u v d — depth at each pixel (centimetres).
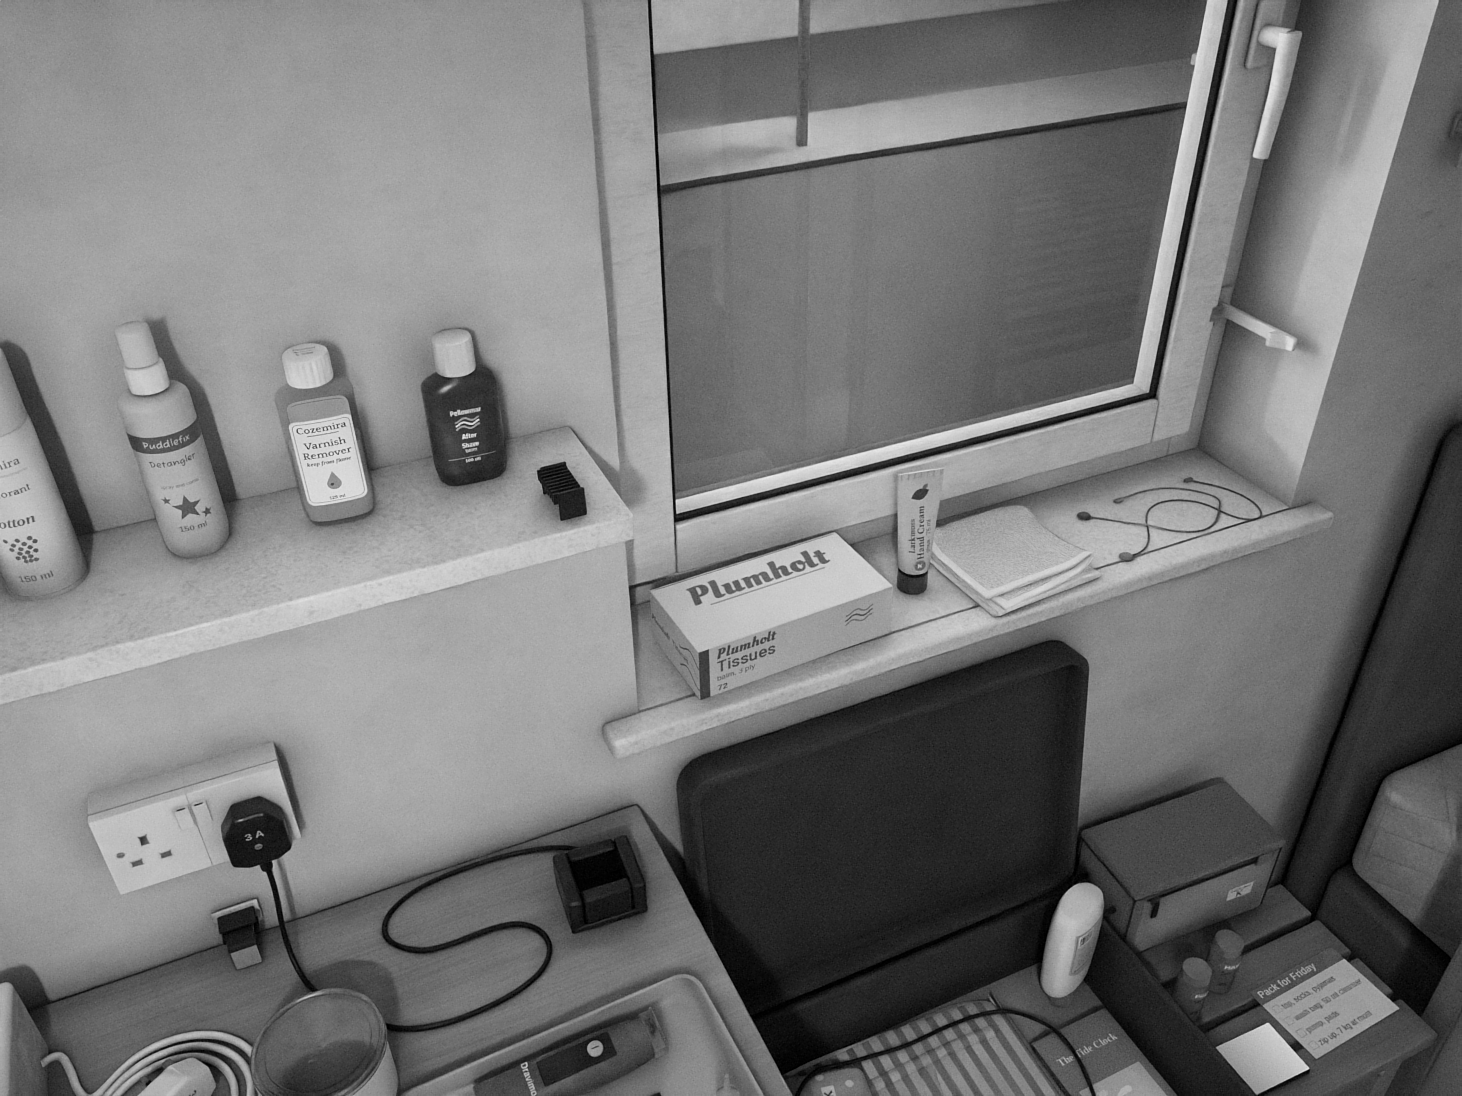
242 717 101.3
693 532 129.8
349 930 113.5
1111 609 144.0
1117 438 150.3
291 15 76.2
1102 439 149.2
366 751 108.6
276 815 101.5
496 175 86.8
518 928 113.4
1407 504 159.2
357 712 106.0
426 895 116.7
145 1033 104.9
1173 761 168.1
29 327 79.2
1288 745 179.5
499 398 96.0
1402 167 125.7
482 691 110.6
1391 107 123.1
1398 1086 161.2
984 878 152.0
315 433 83.6
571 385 98.1
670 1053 102.1
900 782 138.9
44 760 95.8
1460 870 165.0
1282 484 148.7
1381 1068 147.7
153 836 99.7
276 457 90.8
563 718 116.5
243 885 110.6
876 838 141.0
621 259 109.8
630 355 115.4
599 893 111.4
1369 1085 154.5
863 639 128.0
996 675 135.4
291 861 111.5
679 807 127.0
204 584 82.4
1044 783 149.5
